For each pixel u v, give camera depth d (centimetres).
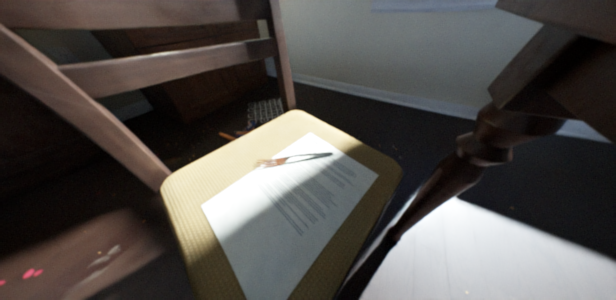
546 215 75.9
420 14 111.5
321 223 27.7
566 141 109.1
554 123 25.6
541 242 68.4
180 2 31.9
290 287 22.0
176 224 28.8
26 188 88.5
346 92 166.7
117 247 68.6
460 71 117.9
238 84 155.8
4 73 23.0
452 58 116.0
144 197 83.9
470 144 32.9
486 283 58.8
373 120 130.1
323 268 23.5
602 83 18.1
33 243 72.3
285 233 26.7
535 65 23.3
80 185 90.7
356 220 28.3
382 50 132.8
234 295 21.7
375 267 60.8
